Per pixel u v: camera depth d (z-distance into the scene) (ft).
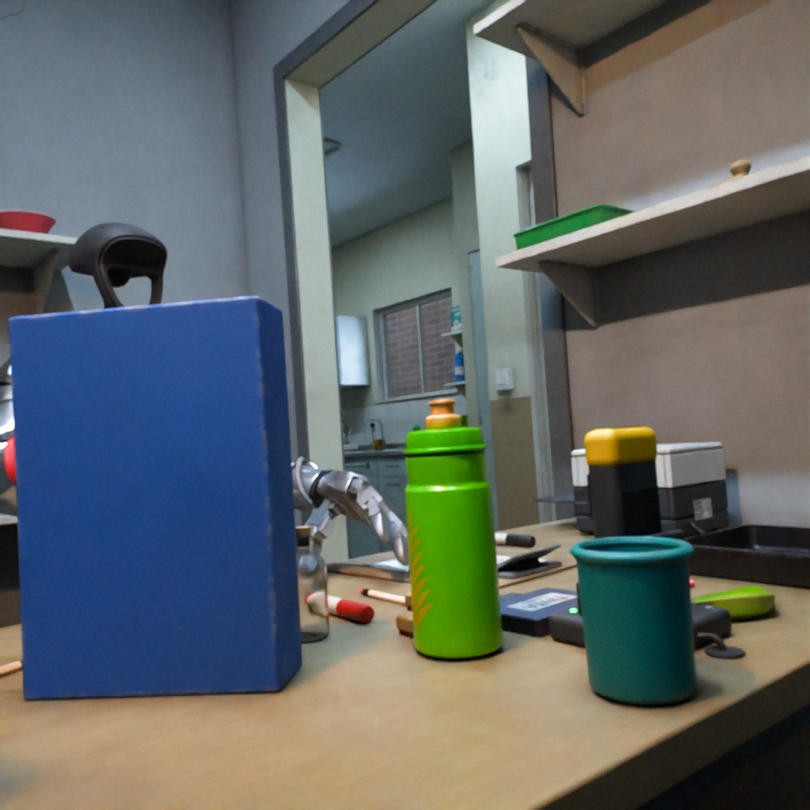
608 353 4.705
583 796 1.256
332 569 3.393
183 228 7.957
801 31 3.808
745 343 4.045
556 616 2.065
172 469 1.843
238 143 8.425
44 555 1.884
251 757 1.437
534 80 5.077
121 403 1.867
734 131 4.069
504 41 4.642
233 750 1.476
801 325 3.827
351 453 18.544
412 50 11.476
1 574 6.672
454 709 1.609
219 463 1.826
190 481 1.836
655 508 2.084
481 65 10.563
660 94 4.399
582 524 4.038
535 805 1.188
